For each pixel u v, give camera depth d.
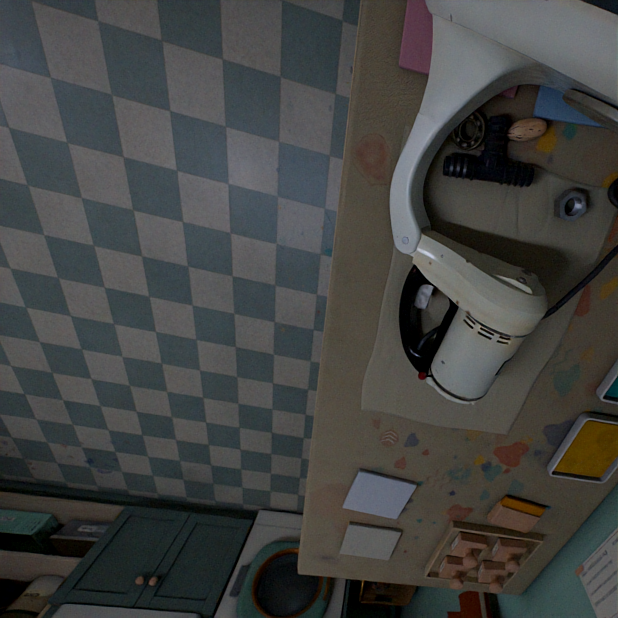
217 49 0.953
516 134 0.344
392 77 0.330
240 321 1.405
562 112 0.340
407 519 0.725
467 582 0.840
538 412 0.568
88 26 0.923
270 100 1.016
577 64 0.193
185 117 1.034
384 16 0.307
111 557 1.664
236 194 1.151
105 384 1.563
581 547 0.752
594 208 0.397
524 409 0.564
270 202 1.166
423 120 0.305
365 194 0.385
